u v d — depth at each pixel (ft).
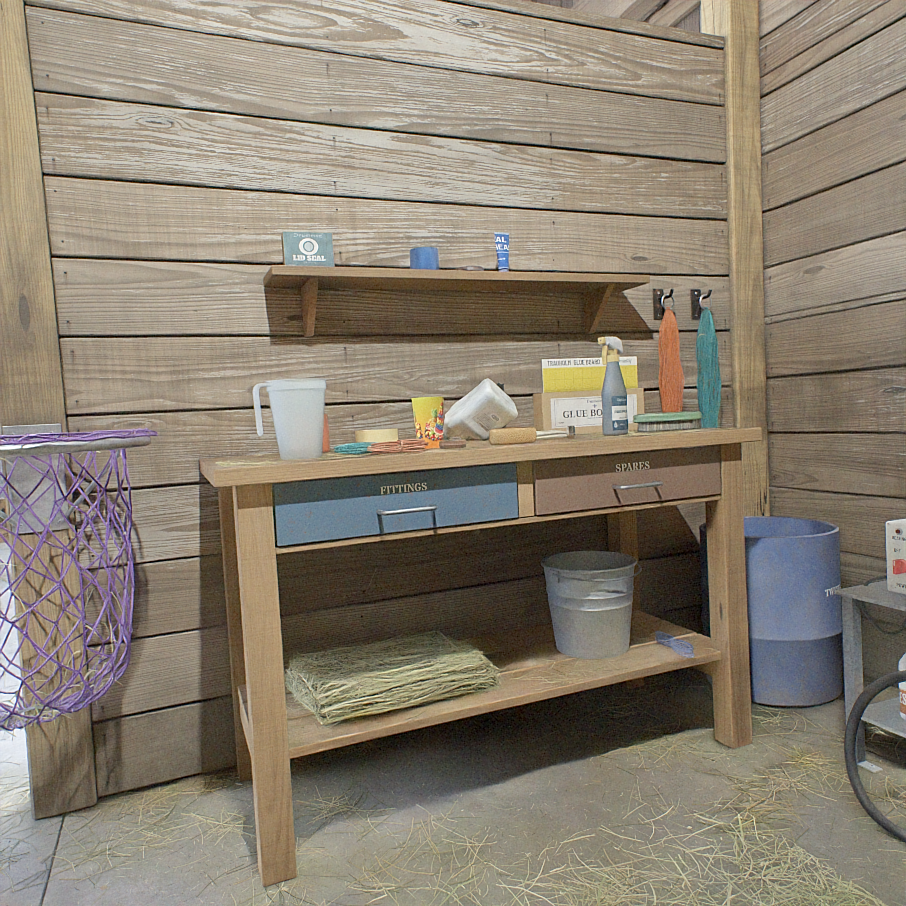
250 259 6.367
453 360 7.139
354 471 4.843
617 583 6.270
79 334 5.883
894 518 7.270
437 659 5.883
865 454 7.509
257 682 4.744
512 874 4.798
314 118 6.538
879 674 7.565
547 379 7.065
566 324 7.615
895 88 6.964
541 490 5.512
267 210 6.409
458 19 7.038
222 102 6.236
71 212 5.832
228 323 6.312
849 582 7.800
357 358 6.766
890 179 7.063
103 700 6.042
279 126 6.428
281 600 6.573
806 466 8.196
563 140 7.523
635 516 7.721
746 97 8.338
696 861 4.839
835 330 7.723
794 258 8.150
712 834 5.116
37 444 4.134
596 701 7.494
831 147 7.626
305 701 5.488
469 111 7.110
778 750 6.281
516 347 7.402
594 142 7.667
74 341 5.869
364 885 4.770
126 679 6.103
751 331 8.498
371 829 5.406
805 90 7.874
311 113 6.526
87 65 5.843
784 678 7.047
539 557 7.591
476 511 5.308
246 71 6.303
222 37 6.221
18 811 6.003
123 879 5.009
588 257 7.692
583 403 7.155
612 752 6.384
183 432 6.203
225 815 5.726
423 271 6.397
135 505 6.080
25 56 5.630
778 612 7.009
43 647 5.424
